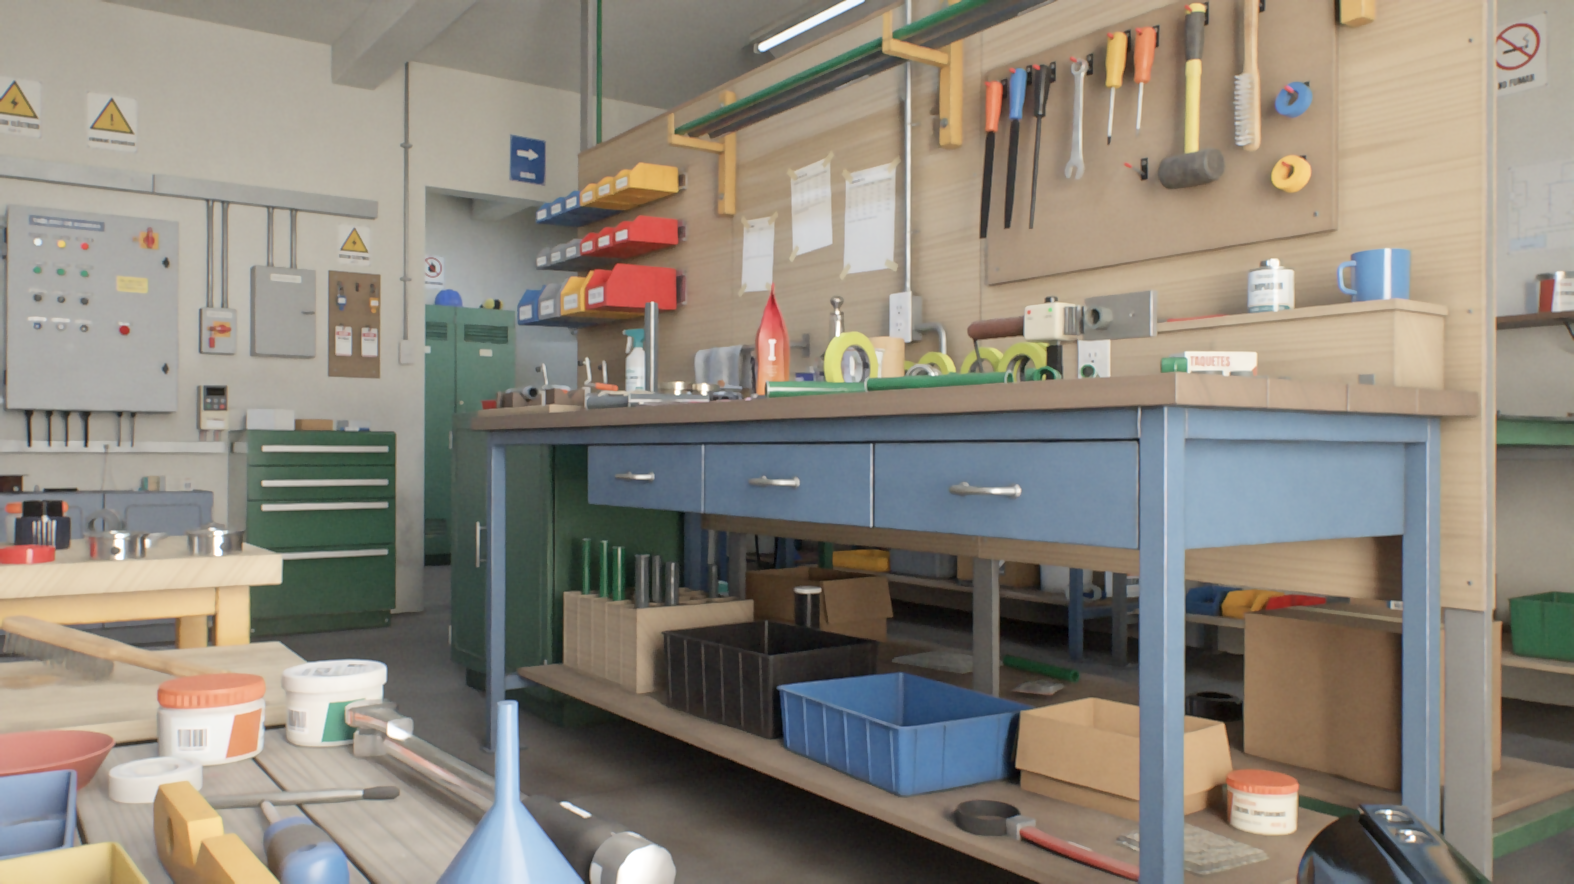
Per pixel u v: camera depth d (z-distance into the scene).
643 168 3.566
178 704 0.847
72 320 4.737
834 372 2.081
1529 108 3.800
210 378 5.275
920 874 2.213
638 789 2.764
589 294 3.599
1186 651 4.727
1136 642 4.949
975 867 2.251
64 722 0.989
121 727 0.993
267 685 1.148
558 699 3.354
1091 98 2.310
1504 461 3.857
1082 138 2.328
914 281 2.759
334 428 5.581
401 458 5.761
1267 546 2.014
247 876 0.518
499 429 2.982
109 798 0.773
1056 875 1.604
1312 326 1.787
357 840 0.692
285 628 5.076
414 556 5.797
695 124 3.204
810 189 3.096
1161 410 1.379
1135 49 2.167
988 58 2.564
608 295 3.509
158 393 4.913
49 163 4.857
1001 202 2.508
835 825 2.502
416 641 4.911
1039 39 2.443
